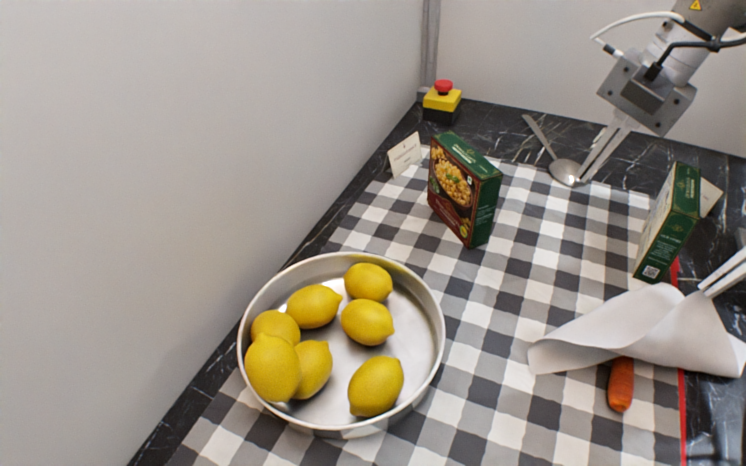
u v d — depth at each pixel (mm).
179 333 444
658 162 798
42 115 255
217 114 412
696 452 404
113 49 289
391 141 864
